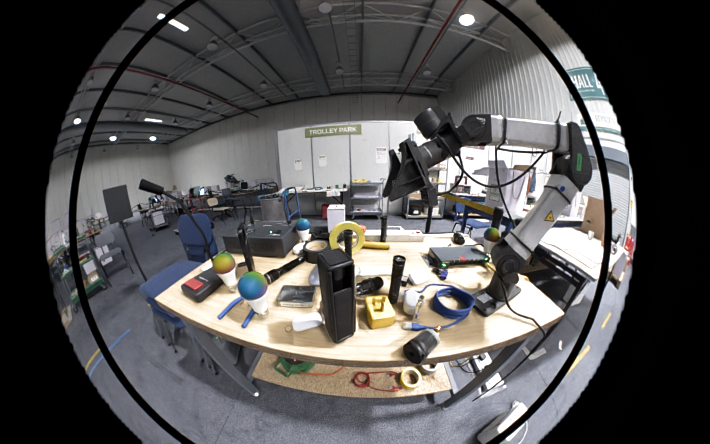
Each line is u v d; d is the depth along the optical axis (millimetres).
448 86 8445
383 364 218
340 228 538
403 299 334
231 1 2081
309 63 5853
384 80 9822
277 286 413
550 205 175
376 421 473
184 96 7384
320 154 3892
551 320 164
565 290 795
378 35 5229
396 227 3219
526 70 2647
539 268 1096
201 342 380
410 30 4540
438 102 11204
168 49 2818
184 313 274
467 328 240
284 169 4113
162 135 12123
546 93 2266
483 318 251
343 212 2295
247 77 7929
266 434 378
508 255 246
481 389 475
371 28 4770
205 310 299
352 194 4144
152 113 7042
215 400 477
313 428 446
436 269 436
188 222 859
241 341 249
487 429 221
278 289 401
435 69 7424
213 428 315
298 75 8895
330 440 388
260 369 624
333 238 546
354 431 432
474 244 556
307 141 3812
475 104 6854
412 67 7719
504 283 261
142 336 649
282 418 479
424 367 580
